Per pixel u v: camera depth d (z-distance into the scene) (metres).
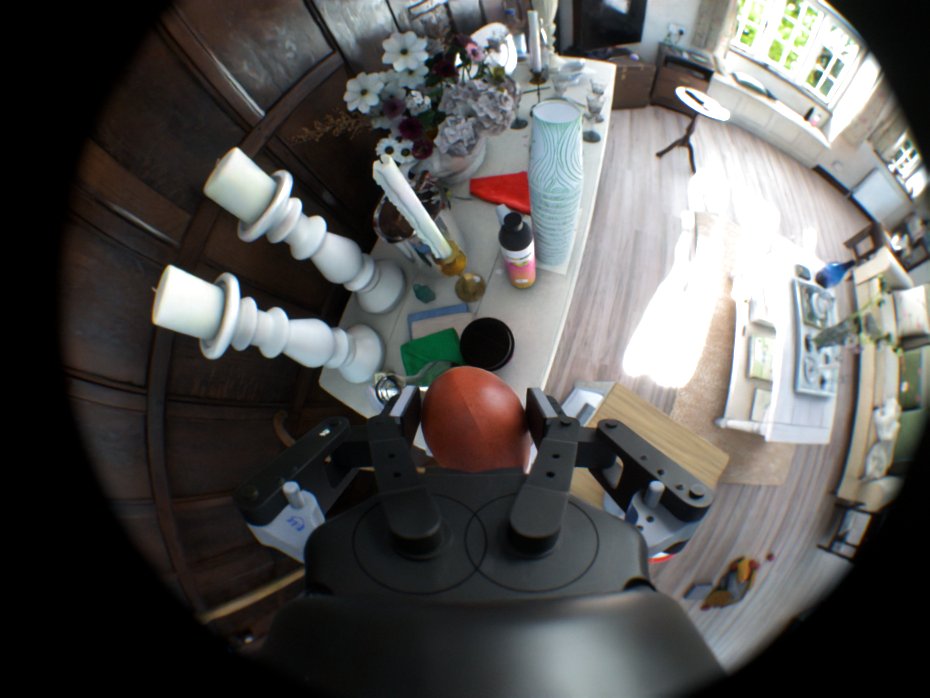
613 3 1.002
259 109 0.255
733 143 1.603
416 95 0.379
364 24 0.335
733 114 1.579
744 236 1.316
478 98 0.444
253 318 0.242
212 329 0.183
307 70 0.302
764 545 0.589
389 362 0.523
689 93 1.111
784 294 0.729
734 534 0.728
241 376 0.371
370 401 0.375
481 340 0.386
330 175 0.489
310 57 0.288
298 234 0.307
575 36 1.661
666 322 1.269
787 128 1.242
